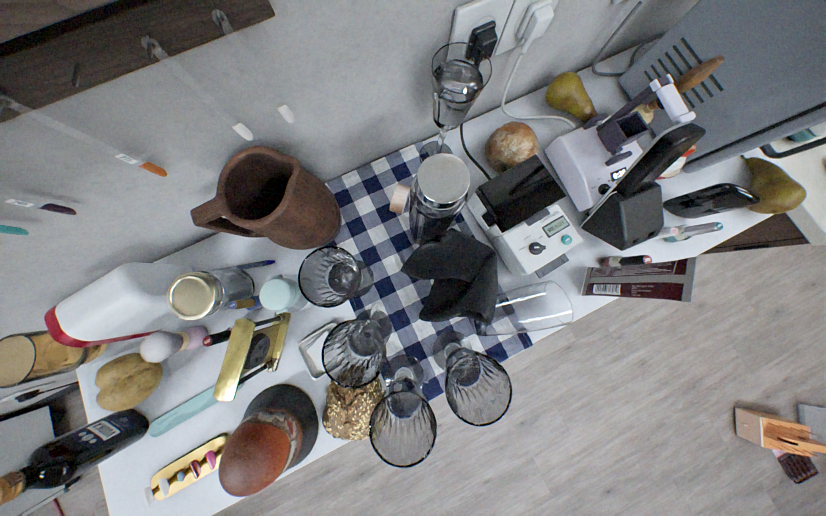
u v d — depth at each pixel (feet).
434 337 1.351
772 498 3.451
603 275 1.259
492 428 3.623
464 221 1.467
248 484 0.940
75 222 0.963
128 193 0.951
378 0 0.728
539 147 1.553
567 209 1.480
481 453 3.566
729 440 3.581
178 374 1.328
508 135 1.360
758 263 4.030
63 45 0.505
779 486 3.476
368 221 1.470
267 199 1.221
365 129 1.240
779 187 1.316
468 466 3.538
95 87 0.618
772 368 3.749
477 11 0.881
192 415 1.277
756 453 3.550
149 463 1.254
